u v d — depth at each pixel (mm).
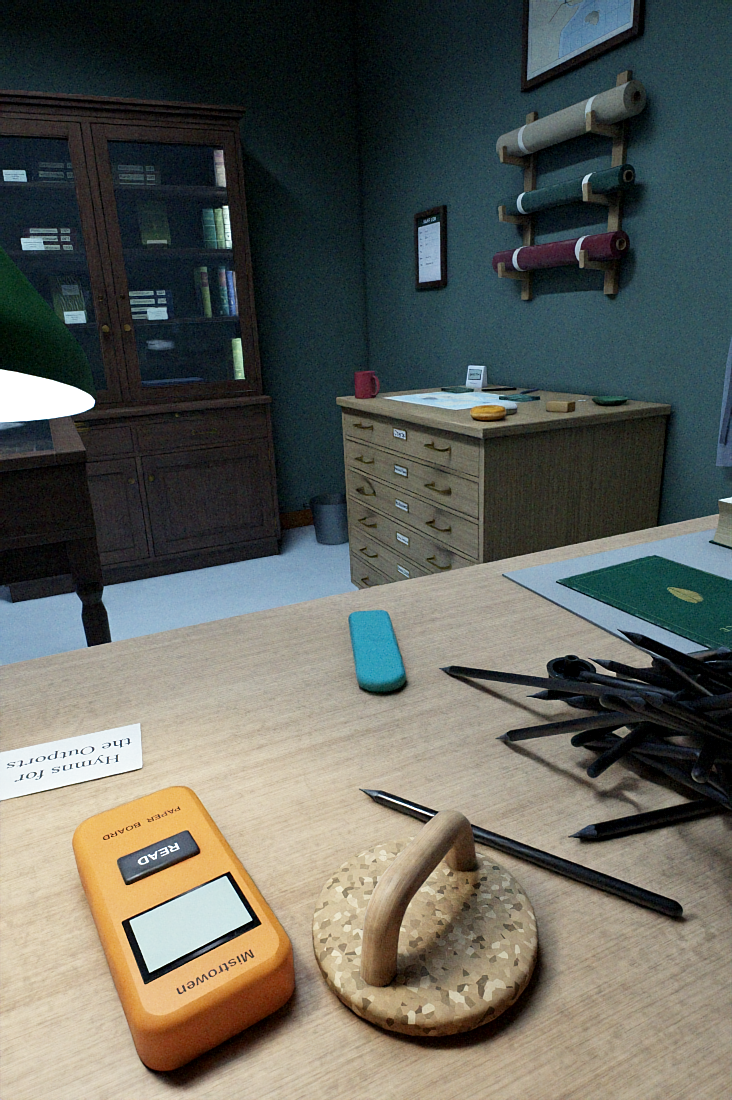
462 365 3142
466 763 430
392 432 2373
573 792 400
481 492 1937
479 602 668
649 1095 245
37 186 2875
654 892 329
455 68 2819
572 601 652
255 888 314
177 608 3022
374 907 275
